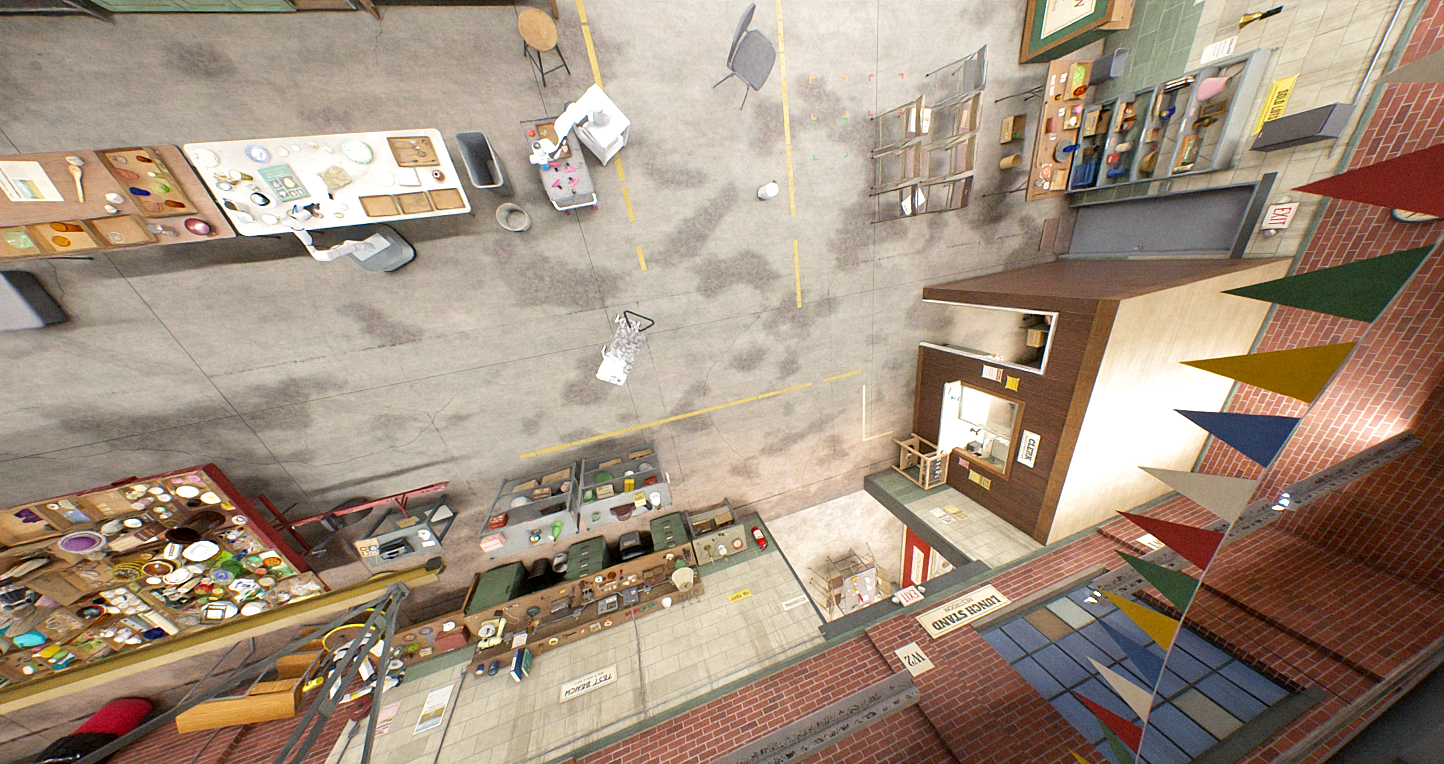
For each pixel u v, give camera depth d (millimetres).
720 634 4835
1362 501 4524
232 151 2858
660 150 4332
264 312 3818
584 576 5225
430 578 2620
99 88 3006
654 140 4277
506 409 4899
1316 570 4617
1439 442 3983
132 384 3721
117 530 3391
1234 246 4908
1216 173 4887
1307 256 4424
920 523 6163
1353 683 3584
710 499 6504
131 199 2753
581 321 4771
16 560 3285
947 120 5235
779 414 6267
